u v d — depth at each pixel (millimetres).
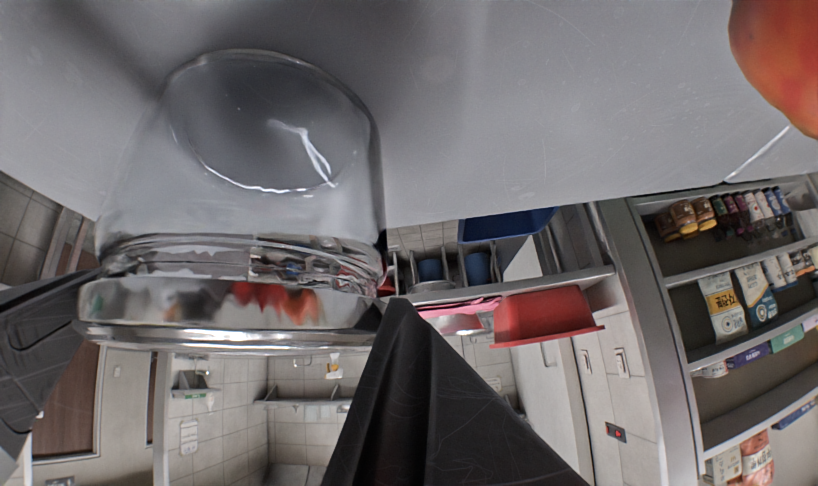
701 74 81
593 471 1164
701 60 75
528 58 81
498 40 75
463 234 1633
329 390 3041
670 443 695
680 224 1062
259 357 3103
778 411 636
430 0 64
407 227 2476
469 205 169
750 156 133
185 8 55
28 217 1009
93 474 1646
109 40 55
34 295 52
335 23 67
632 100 96
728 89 86
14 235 921
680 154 131
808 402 601
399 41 74
